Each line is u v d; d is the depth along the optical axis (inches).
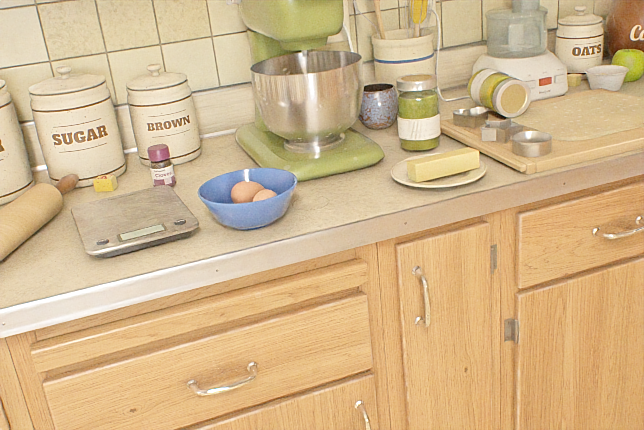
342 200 46.23
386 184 48.09
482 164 48.03
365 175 50.08
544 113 56.14
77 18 56.26
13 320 37.36
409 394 49.69
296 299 43.49
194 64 60.65
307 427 47.50
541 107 57.74
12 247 42.74
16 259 42.68
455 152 47.35
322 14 47.22
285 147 52.72
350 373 47.26
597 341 54.58
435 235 46.18
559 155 47.82
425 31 63.42
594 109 55.82
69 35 56.47
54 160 52.76
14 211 43.89
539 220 48.55
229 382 44.17
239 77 62.39
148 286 39.37
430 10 64.61
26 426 41.08
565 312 52.34
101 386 41.21
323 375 46.53
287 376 45.55
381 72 62.10
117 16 57.23
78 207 47.06
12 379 39.84
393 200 45.40
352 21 64.28
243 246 41.24
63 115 51.18
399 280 46.23
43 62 56.64
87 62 57.62
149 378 42.12
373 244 45.25
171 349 42.02
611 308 53.90
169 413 43.41
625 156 48.47
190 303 41.93
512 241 49.16
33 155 58.16
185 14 59.02
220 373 43.73
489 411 53.01
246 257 40.88
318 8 46.97
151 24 58.34
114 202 47.27
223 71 61.72
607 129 51.06
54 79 52.77
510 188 45.84
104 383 41.21
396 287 47.00
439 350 49.31
